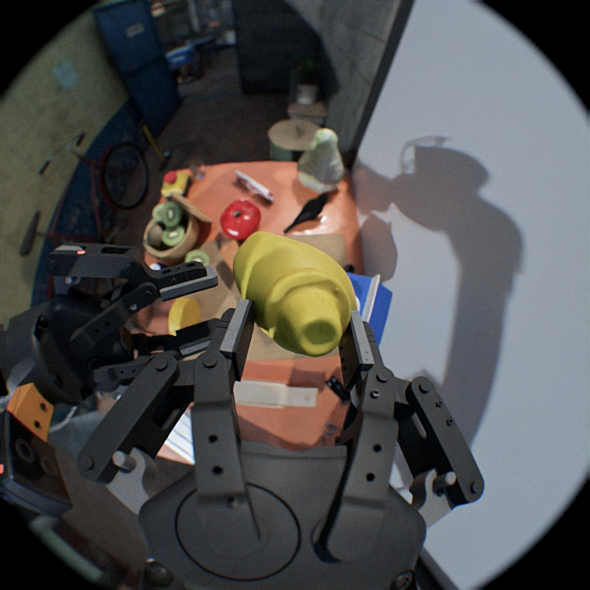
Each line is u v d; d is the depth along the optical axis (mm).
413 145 229
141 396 51
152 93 1176
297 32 913
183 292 111
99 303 87
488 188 118
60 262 57
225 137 1655
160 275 105
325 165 423
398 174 294
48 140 389
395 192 316
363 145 425
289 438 415
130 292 91
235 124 1704
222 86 1944
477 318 153
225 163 1578
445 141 159
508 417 85
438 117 152
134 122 1255
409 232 288
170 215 398
